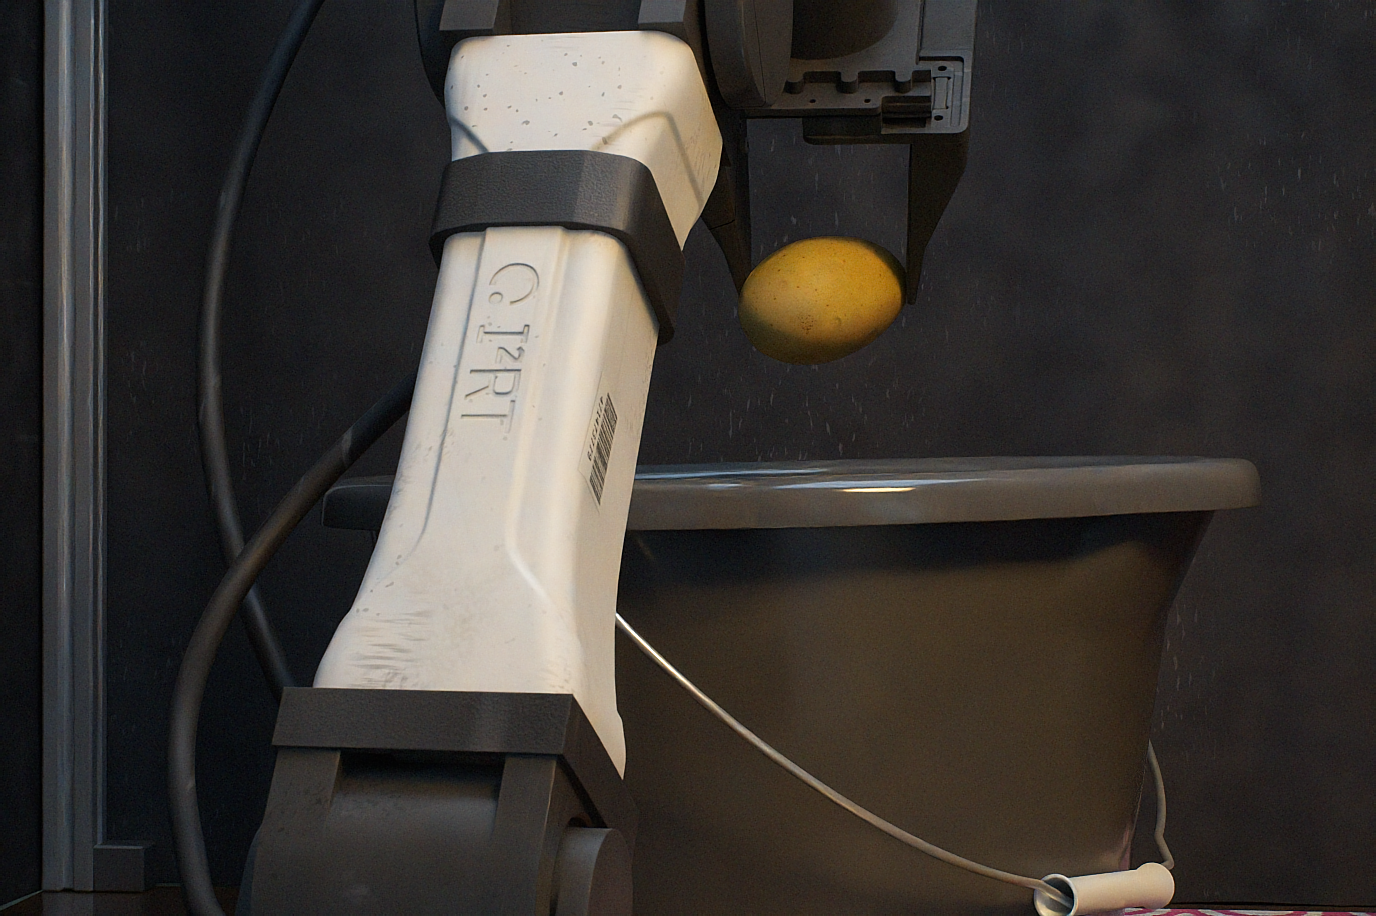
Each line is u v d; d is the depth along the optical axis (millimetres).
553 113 744
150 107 1717
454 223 732
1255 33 1650
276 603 1700
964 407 1671
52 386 1678
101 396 1695
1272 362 1648
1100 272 1656
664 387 1682
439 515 687
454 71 760
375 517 1036
